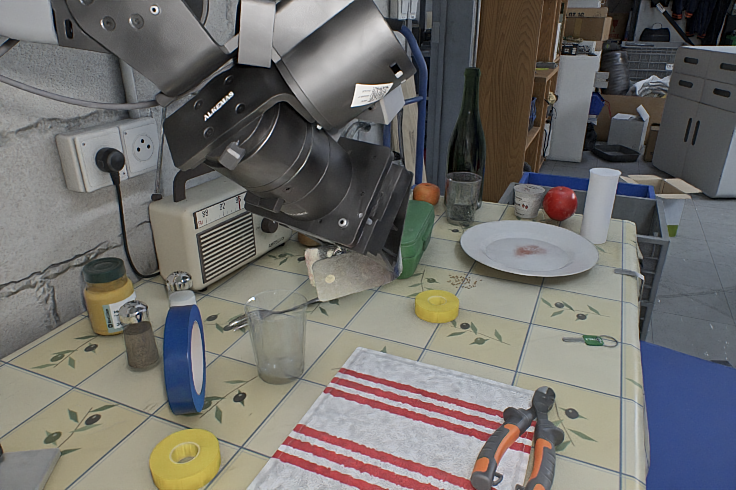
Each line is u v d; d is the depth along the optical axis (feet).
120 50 0.875
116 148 2.637
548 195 3.589
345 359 2.268
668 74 16.246
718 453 3.054
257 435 1.870
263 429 1.896
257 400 2.034
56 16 0.873
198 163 1.003
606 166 13.673
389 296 2.757
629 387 2.104
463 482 1.669
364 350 2.305
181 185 2.663
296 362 2.250
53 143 2.476
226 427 1.906
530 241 3.344
